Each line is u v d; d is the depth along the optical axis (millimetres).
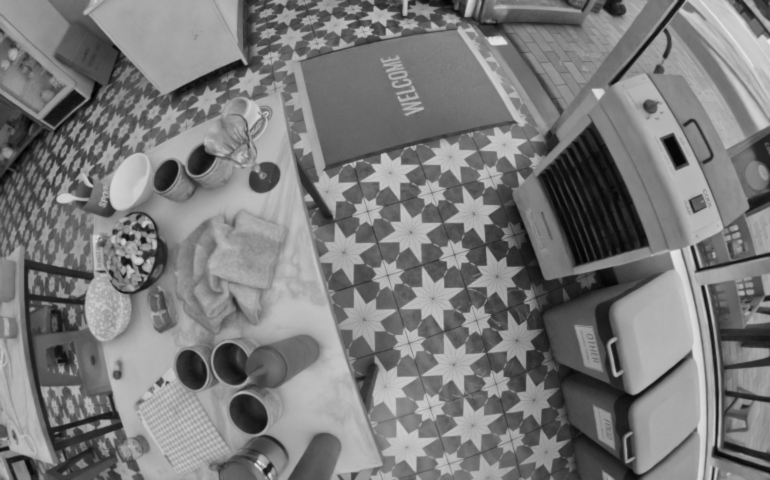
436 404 1138
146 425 438
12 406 396
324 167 1341
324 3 1617
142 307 492
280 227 511
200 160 508
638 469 583
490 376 1158
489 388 1147
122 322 447
